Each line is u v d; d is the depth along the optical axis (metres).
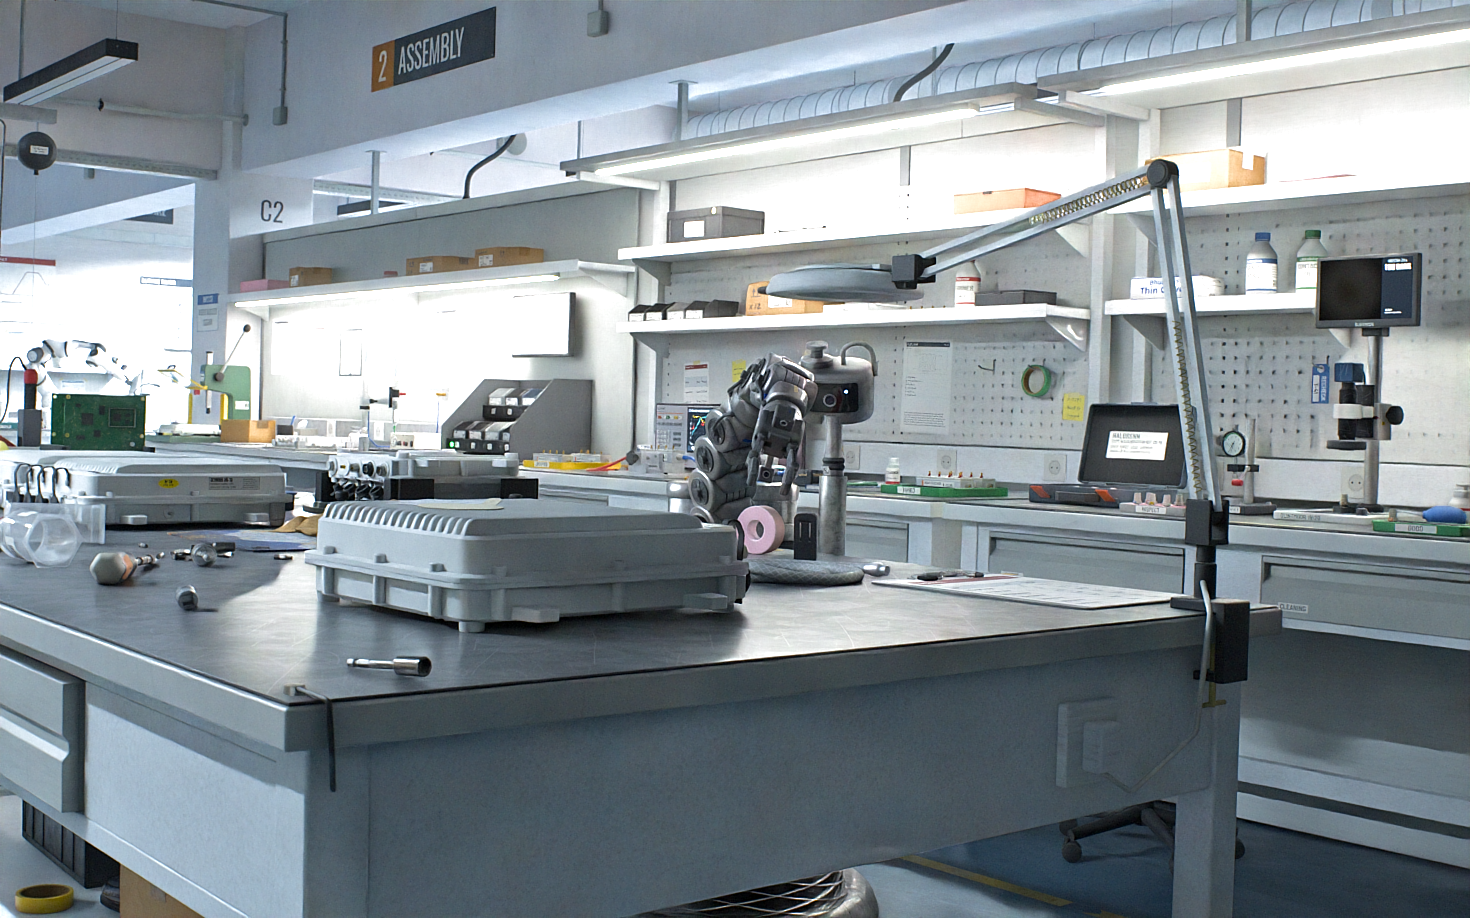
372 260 8.054
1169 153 4.564
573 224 6.734
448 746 1.191
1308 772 4.083
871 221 5.395
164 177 9.860
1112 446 4.292
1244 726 4.359
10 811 3.362
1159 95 4.587
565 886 1.261
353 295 7.716
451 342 7.464
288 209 9.184
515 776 1.229
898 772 1.495
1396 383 3.996
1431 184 3.701
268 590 1.726
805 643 1.436
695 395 6.083
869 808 1.472
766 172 5.866
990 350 4.998
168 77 8.850
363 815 1.143
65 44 8.488
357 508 1.601
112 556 1.726
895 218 5.311
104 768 1.430
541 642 1.397
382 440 7.868
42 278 13.682
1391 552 3.210
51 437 3.981
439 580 1.452
